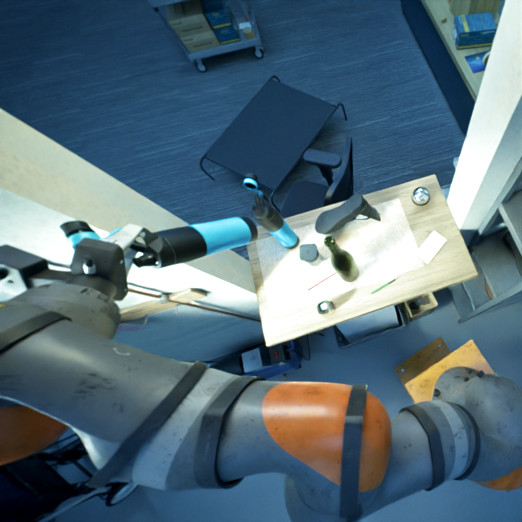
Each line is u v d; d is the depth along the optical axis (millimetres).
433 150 2358
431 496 1649
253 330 1446
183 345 1282
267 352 1585
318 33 2759
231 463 272
